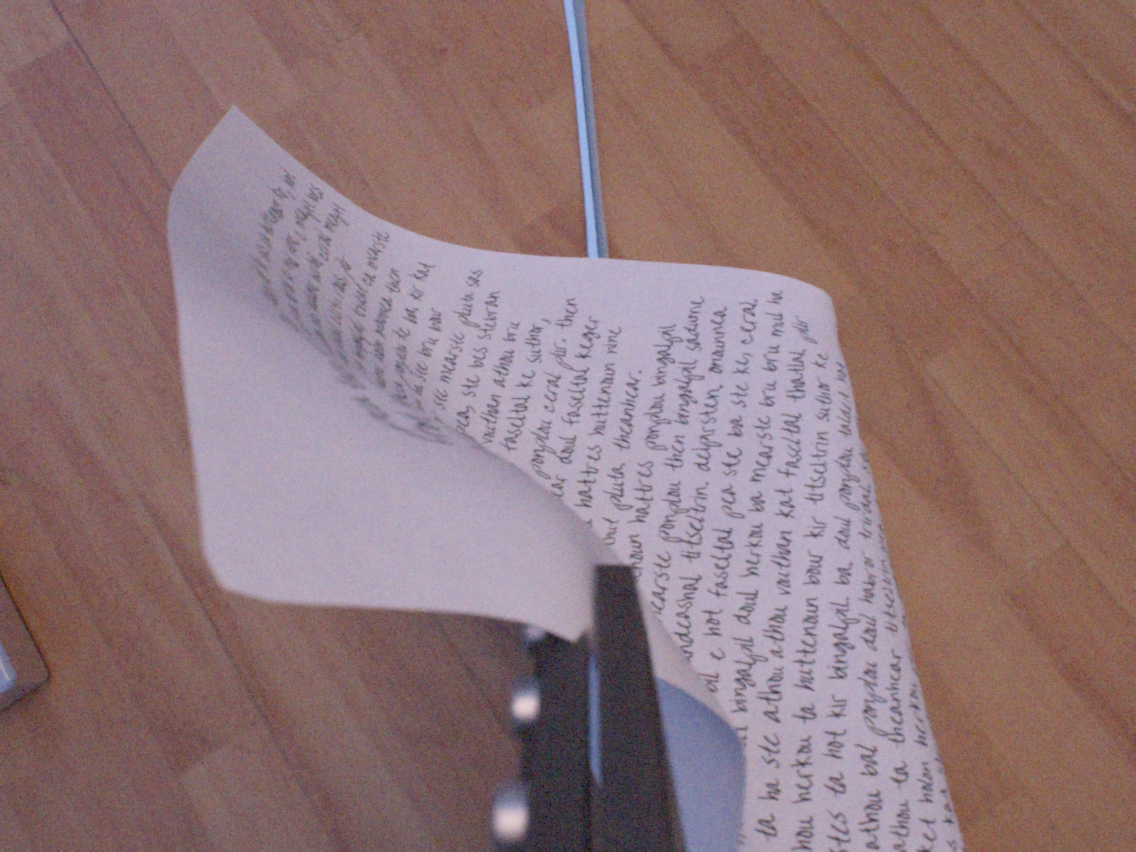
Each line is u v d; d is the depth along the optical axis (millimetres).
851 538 216
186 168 180
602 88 278
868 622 208
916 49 280
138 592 241
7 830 226
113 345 259
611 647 80
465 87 279
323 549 72
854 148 271
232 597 240
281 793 228
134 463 250
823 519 216
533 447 231
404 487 85
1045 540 241
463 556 80
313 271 210
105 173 273
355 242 241
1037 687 232
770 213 266
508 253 260
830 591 210
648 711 70
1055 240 263
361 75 280
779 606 210
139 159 274
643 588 217
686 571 217
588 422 236
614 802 60
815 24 282
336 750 230
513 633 237
